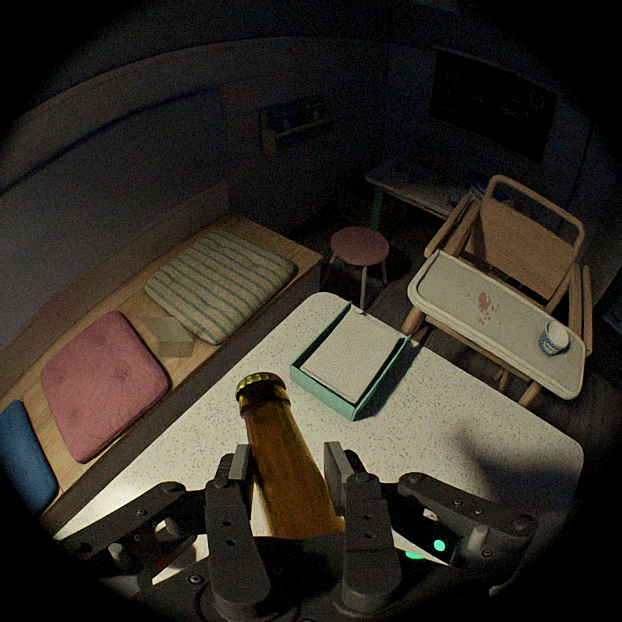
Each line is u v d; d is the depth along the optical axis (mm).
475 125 1481
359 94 1554
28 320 681
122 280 970
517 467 331
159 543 75
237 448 131
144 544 61
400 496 92
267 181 1393
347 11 1054
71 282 789
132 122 691
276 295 946
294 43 996
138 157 772
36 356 745
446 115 1567
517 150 1389
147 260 1027
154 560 62
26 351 702
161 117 758
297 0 833
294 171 1507
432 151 1396
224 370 921
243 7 713
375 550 54
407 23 1264
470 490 322
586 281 540
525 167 1440
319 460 366
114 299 932
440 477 341
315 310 527
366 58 1396
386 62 1558
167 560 68
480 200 1153
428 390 429
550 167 1307
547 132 1165
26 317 646
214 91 847
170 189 927
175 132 828
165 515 75
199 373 821
